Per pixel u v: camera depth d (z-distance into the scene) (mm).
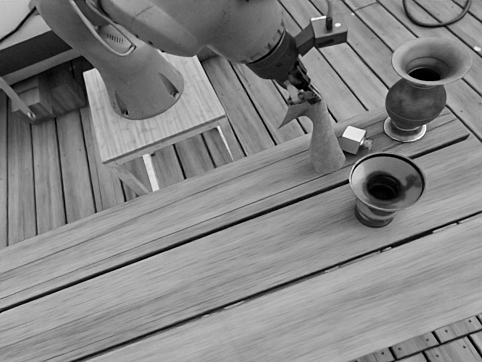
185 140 1732
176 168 1659
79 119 1962
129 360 657
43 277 780
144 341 668
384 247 677
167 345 656
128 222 806
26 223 1676
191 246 745
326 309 632
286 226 724
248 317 652
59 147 1886
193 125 1018
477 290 600
